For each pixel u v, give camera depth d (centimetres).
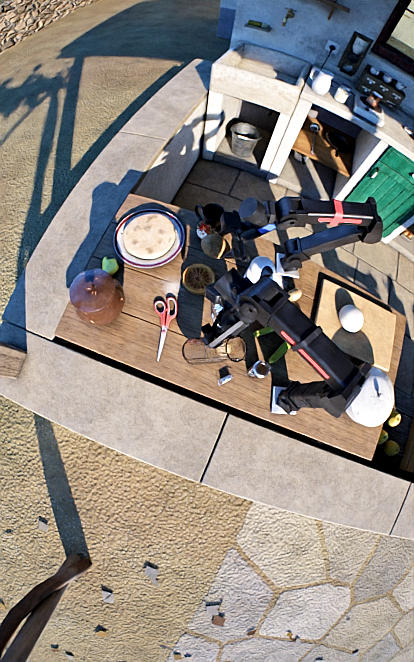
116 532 161.5
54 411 103.6
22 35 183.2
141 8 208.7
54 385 104.2
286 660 158.3
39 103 180.3
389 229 164.3
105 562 159.6
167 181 147.4
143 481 164.5
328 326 91.9
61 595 117.3
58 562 157.7
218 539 164.2
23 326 105.0
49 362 104.7
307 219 61.1
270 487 105.7
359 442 92.2
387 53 67.4
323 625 162.0
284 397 77.3
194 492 165.5
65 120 179.1
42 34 195.5
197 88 118.3
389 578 166.7
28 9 133.7
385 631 163.0
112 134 179.3
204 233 87.2
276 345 92.7
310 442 170.1
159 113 115.2
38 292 106.1
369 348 92.3
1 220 170.3
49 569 156.9
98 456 164.1
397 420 121.7
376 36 54.7
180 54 193.3
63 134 177.8
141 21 201.8
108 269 88.4
